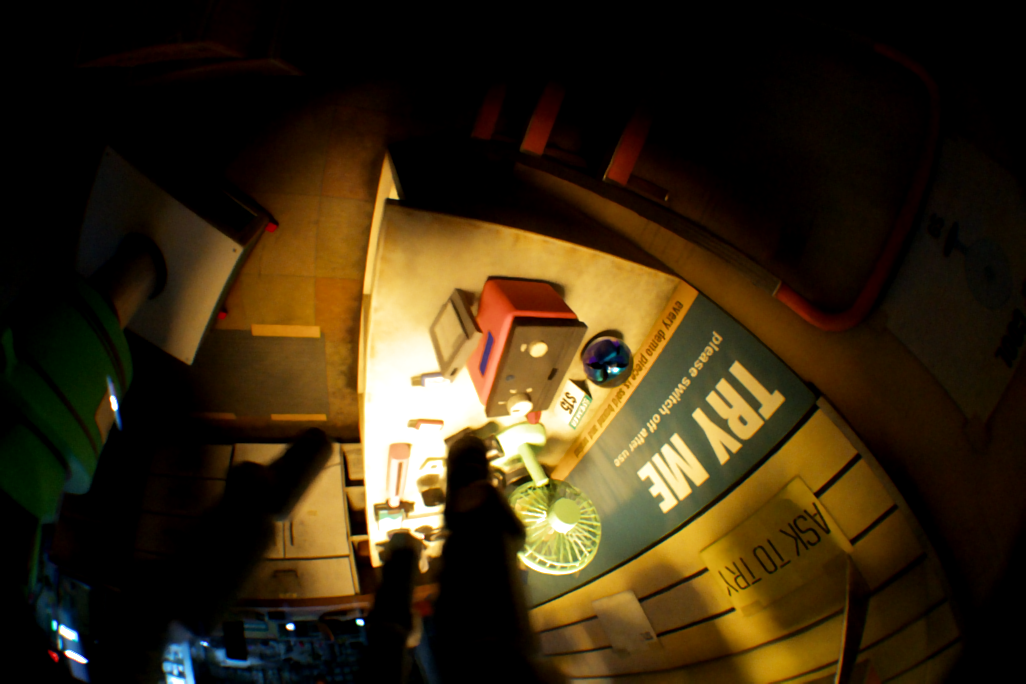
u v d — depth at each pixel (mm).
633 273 391
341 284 1073
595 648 525
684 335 434
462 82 775
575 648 566
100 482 593
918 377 148
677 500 422
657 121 461
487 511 64
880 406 190
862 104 148
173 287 527
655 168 481
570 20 404
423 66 699
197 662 1790
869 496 175
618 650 452
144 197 357
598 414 594
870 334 206
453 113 838
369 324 298
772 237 315
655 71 330
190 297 571
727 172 361
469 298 324
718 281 396
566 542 395
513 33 547
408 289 290
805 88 213
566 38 429
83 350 184
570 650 580
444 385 392
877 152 155
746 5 182
